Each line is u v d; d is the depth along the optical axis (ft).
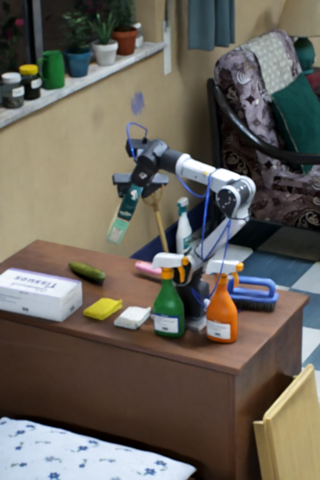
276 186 17.058
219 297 9.961
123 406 10.456
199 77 17.648
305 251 17.761
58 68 14.193
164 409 10.256
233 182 9.796
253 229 18.509
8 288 10.553
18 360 10.809
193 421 10.165
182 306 10.132
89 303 10.794
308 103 17.223
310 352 15.007
